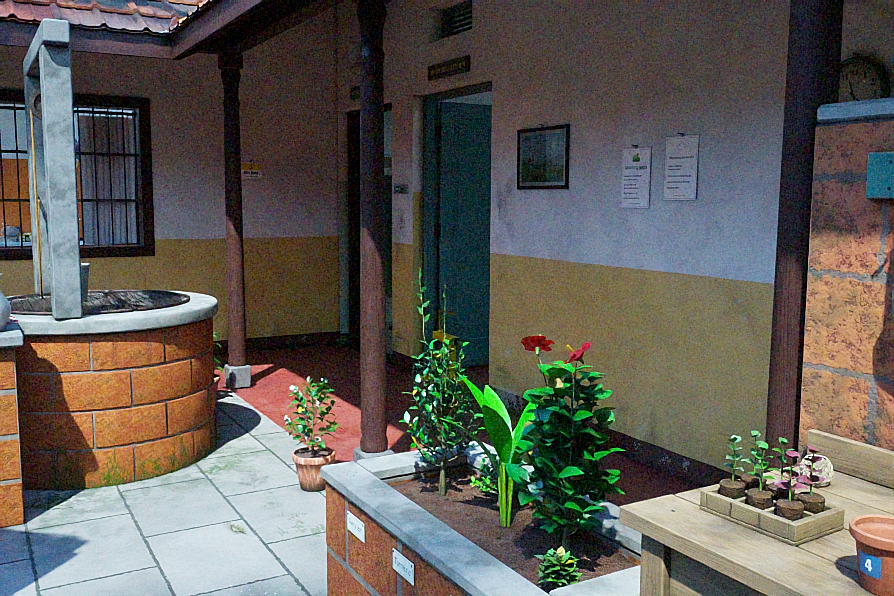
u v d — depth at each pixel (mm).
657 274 4159
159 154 6845
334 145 7591
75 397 3843
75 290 3774
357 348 7578
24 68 4597
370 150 3795
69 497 3792
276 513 3615
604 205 4476
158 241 6911
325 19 7428
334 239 7684
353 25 7159
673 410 4113
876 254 1656
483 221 6644
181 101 6889
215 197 7106
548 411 2033
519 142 5103
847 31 3206
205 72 6960
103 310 4033
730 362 3787
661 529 1430
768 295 3588
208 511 3633
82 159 6699
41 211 4650
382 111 3807
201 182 7036
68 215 3728
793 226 1848
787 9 3431
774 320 1909
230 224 5832
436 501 2541
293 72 7332
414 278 6467
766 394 3624
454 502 2533
